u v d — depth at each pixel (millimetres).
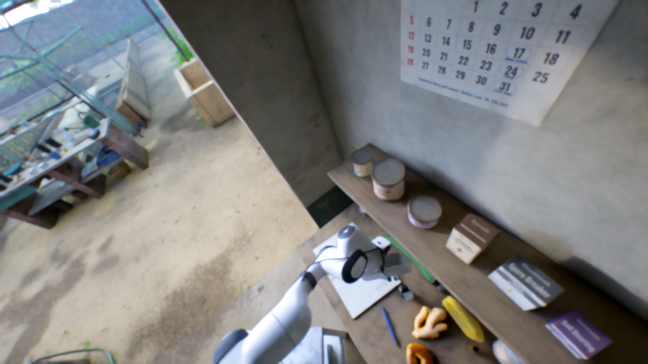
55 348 2265
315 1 639
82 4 11439
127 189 3679
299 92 936
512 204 513
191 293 2199
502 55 345
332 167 1355
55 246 3308
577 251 452
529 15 293
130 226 3089
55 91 10272
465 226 497
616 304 445
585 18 256
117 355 2033
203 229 2660
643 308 414
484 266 545
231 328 1886
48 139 3384
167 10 584
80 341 2230
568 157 361
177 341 1955
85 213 3613
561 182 394
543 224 478
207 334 1913
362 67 651
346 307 989
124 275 2585
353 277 672
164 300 2241
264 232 2385
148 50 10537
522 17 299
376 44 550
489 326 480
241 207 2700
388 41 513
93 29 12118
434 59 444
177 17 602
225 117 4087
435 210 605
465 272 549
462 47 386
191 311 2085
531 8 287
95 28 12126
